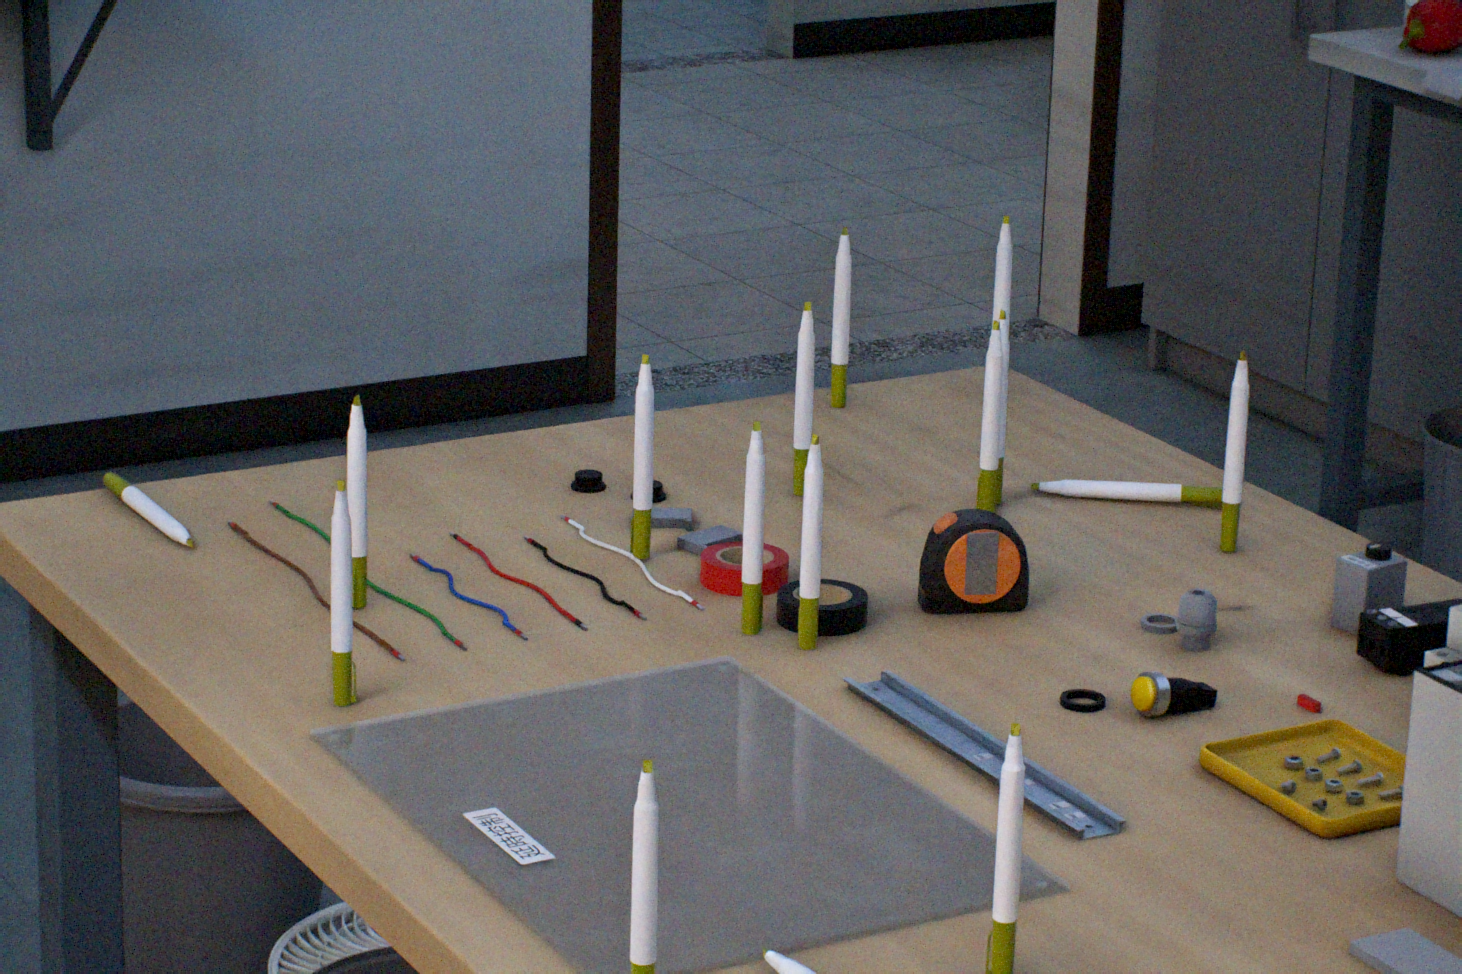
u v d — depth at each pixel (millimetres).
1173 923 2070
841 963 2010
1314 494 5532
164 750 3870
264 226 5505
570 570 2590
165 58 5350
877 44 8540
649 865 1899
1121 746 2315
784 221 7012
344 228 5572
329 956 3543
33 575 2584
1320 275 5670
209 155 5429
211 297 5497
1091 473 2837
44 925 2773
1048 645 2481
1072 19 6207
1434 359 5459
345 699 2341
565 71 5680
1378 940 2040
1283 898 2106
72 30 5269
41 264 5349
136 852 3680
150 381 5488
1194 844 2174
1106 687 2411
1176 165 5961
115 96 5330
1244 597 2581
